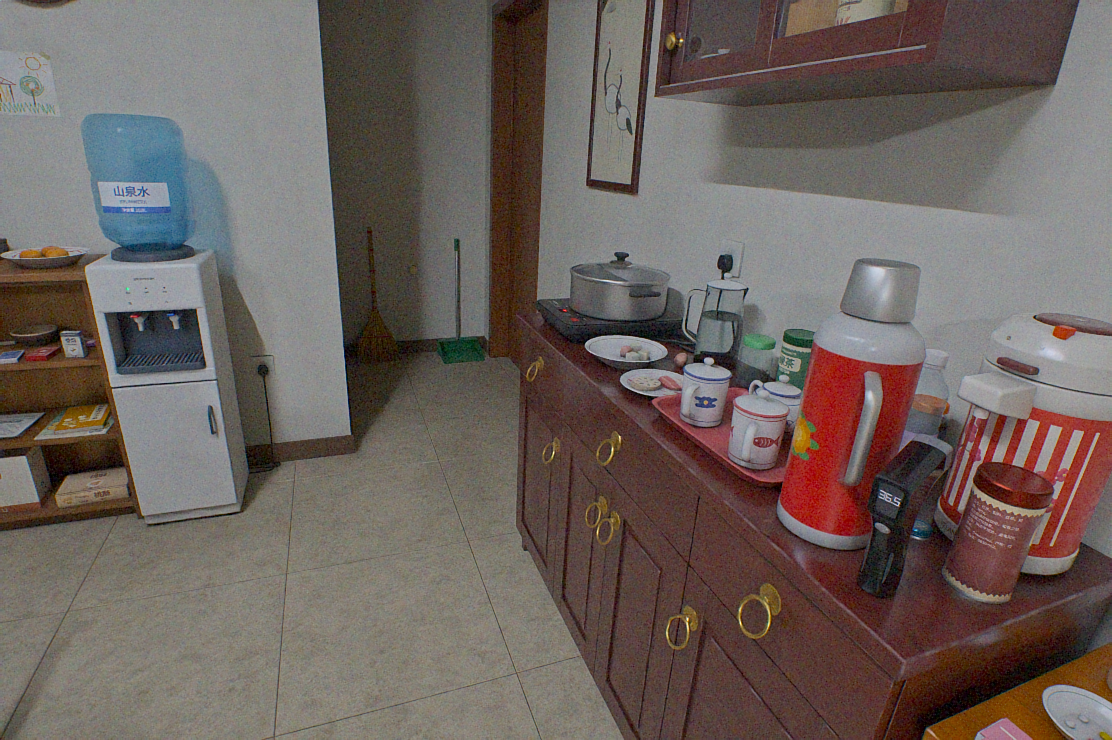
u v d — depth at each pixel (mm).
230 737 1339
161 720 1365
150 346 1932
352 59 3252
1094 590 698
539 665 1589
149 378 1864
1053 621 713
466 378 3569
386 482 2418
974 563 663
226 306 2245
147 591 1757
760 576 807
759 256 1388
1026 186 834
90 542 1951
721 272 1490
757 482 881
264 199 2167
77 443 2197
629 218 1979
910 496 597
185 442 1972
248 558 1929
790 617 756
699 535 945
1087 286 774
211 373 1927
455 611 1760
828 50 853
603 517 1306
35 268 1767
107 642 1568
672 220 1731
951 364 965
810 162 1216
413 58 3360
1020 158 838
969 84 842
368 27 3225
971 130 901
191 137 2018
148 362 1863
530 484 1832
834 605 663
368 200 3539
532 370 1709
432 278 3845
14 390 2062
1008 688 735
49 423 2007
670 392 1213
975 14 695
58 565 1836
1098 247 758
